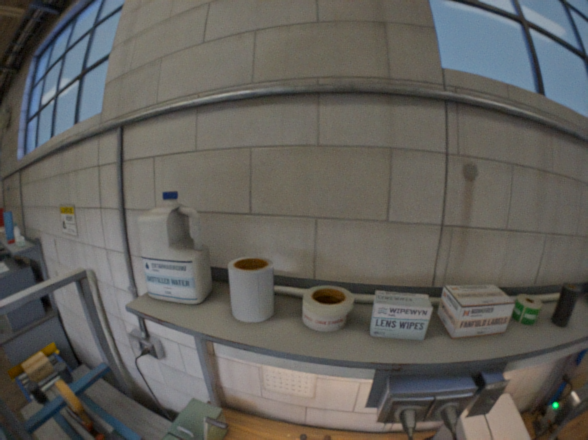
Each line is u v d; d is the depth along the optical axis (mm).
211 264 815
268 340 471
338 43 577
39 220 1211
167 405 1157
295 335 491
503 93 478
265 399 905
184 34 673
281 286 675
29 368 798
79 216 1000
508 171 526
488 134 524
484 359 341
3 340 731
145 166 812
